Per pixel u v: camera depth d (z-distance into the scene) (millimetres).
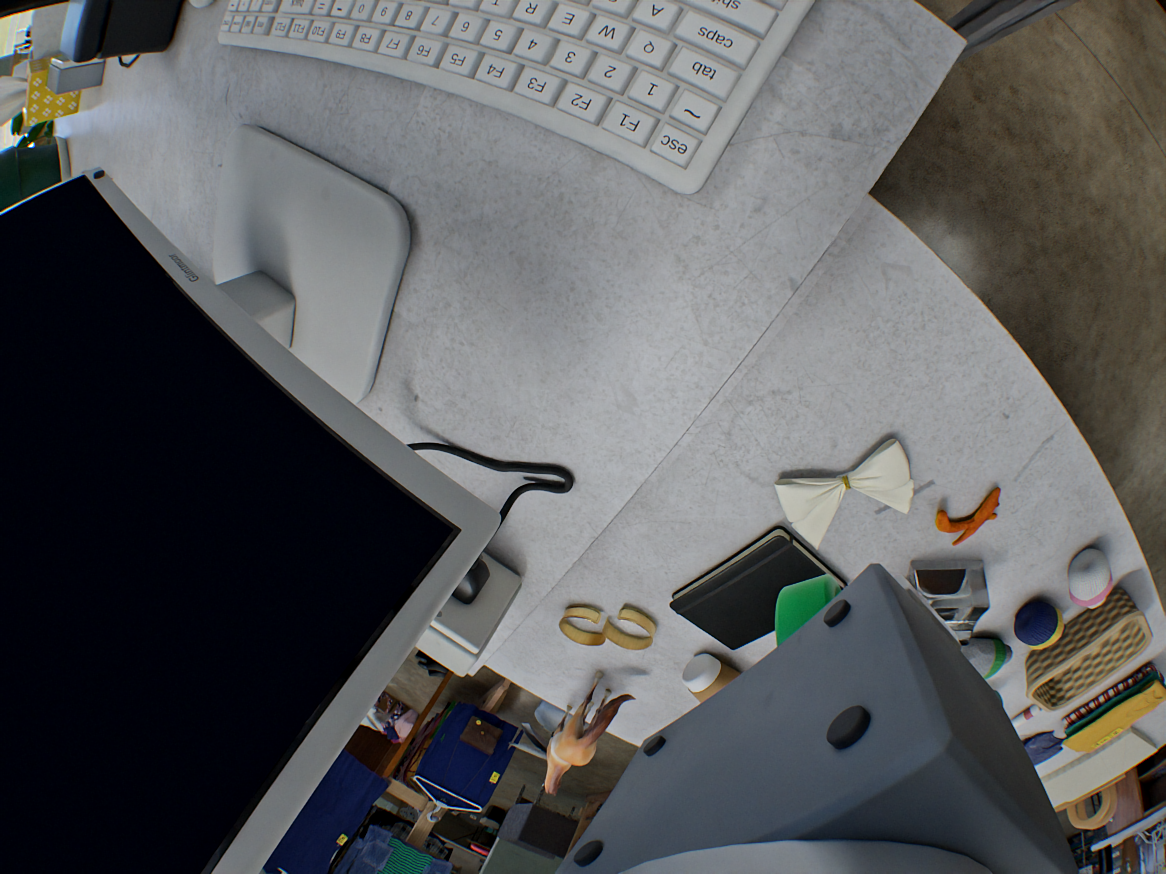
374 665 144
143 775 69
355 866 1355
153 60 234
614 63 164
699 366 253
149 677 92
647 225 223
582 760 491
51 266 139
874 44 136
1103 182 532
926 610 83
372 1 166
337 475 185
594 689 551
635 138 180
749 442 342
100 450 123
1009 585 315
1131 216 521
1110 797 447
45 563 83
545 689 659
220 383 178
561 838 3240
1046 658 304
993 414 259
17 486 85
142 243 195
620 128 179
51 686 61
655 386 268
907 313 255
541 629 563
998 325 230
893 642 51
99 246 171
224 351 189
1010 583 313
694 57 154
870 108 155
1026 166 637
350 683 135
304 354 333
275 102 238
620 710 623
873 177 172
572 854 64
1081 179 568
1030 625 292
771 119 175
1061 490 256
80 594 89
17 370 103
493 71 178
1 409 89
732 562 399
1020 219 709
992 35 240
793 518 346
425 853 1553
